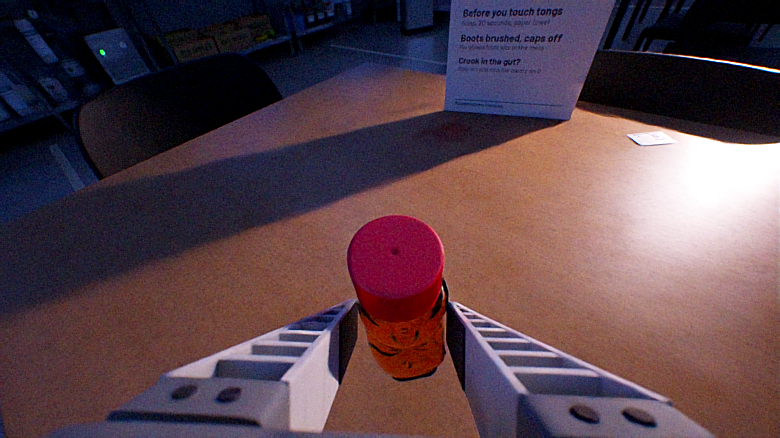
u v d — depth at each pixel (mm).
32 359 265
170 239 362
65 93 2402
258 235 354
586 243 304
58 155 2196
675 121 454
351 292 286
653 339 232
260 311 280
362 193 394
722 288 257
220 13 3345
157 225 383
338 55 3428
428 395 218
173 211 401
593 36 403
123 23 2807
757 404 197
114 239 371
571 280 275
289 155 480
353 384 227
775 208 315
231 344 259
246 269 318
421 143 472
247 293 296
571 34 410
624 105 549
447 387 220
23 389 246
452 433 200
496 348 92
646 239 301
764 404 197
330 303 280
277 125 563
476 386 91
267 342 88
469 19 439
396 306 108
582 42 411
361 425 208
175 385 61
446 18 4296
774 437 185
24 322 294
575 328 243
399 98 605
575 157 410
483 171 405
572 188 365
